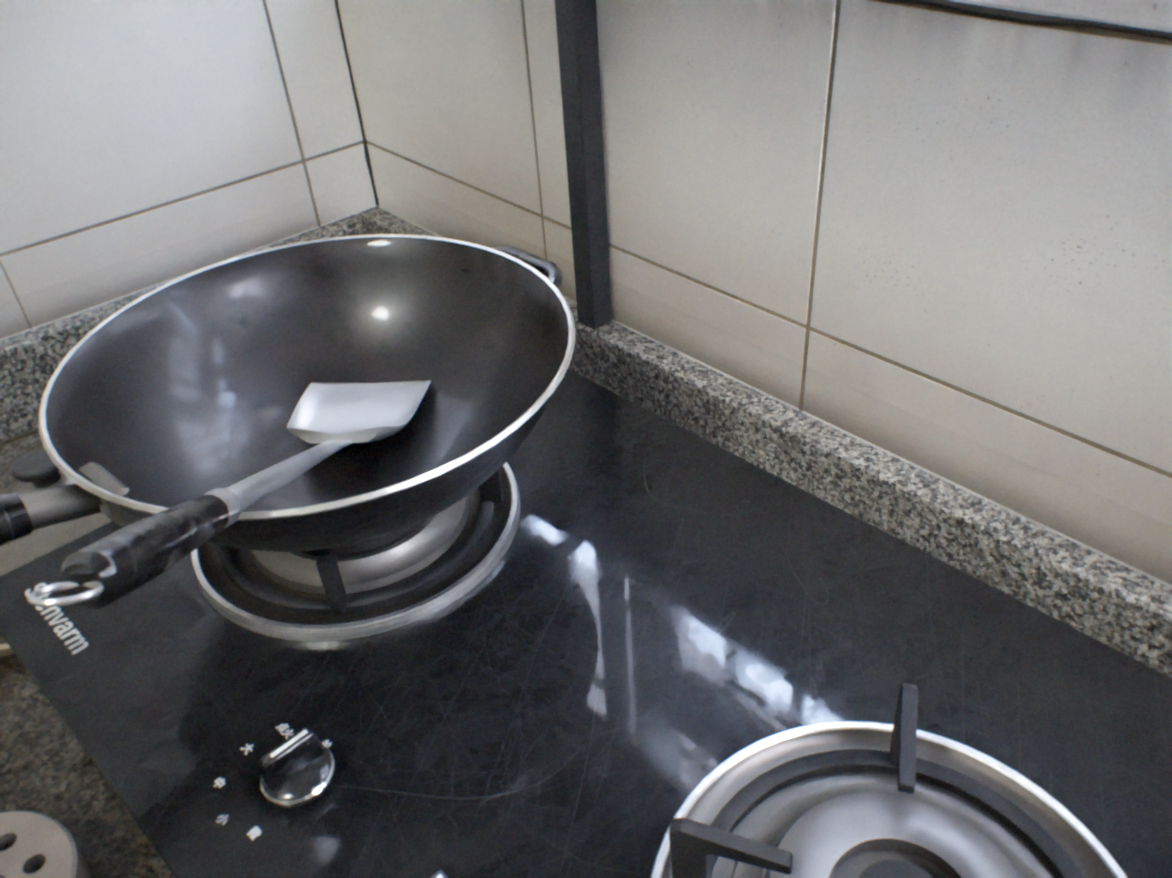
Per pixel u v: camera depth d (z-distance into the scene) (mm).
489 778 570
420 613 669
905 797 515
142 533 425
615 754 579
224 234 1131
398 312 807
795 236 776
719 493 763
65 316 1050
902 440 789
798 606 665
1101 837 527
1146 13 546
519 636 655
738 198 802
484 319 777
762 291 828
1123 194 585
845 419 824
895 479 773
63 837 628
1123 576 680
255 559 717
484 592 690
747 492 762
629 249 931
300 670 642
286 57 1099
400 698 619
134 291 1088
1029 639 634
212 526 481
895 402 777
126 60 992
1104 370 640
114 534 418
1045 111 596
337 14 1120
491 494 747
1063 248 624
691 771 568
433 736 595
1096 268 615
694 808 540
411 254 800
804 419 842
